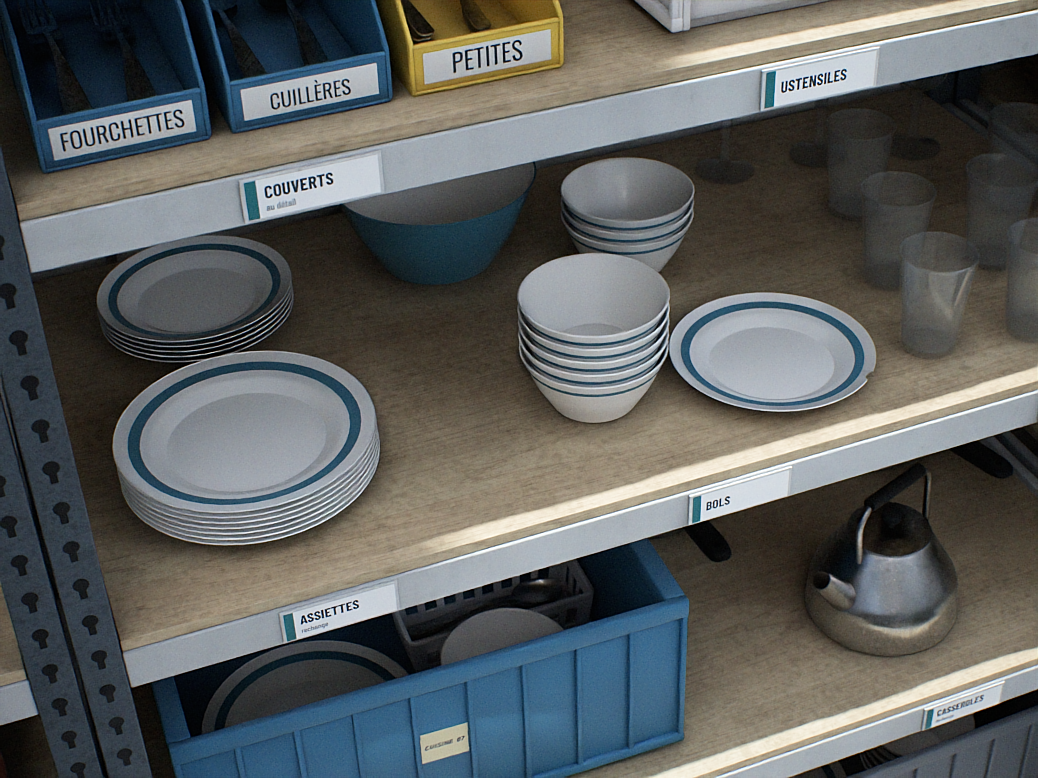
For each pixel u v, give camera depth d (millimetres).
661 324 1483
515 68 1219
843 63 1277
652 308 1527
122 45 1239
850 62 1279
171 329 1643
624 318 1557
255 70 1223
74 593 1278
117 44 1290
